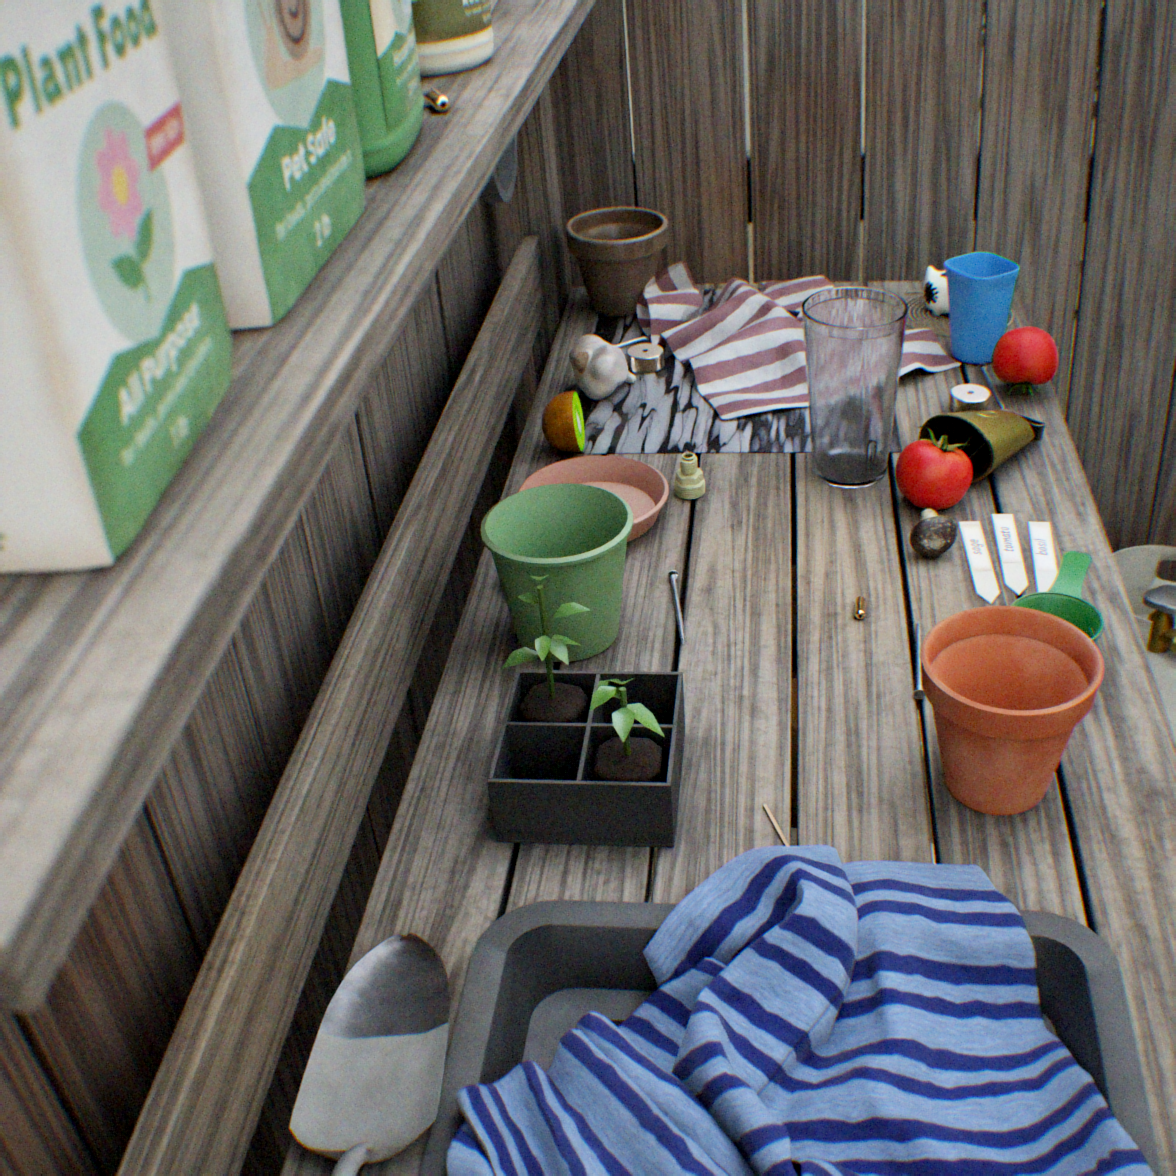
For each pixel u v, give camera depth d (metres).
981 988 0.766
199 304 0.378
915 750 0.907
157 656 0.294
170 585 0.317
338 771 0.844
